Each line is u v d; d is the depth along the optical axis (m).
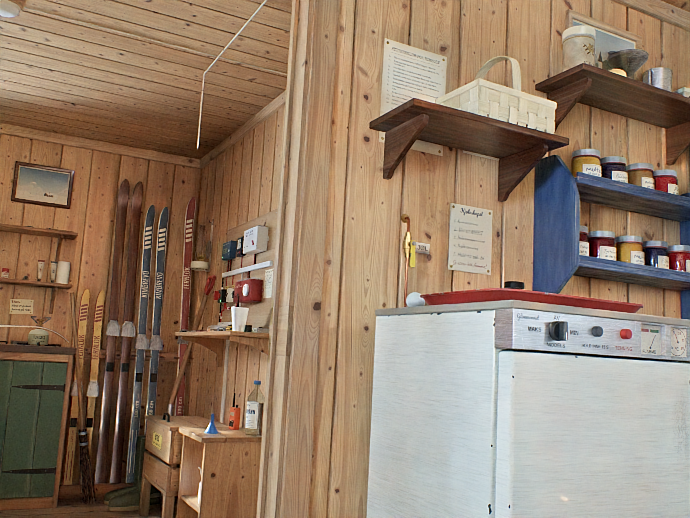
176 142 4.464
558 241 1.979
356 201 1.808
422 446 1.442
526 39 2.148
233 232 3.972
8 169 4.269
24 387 3.689
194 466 3.237
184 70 3.301
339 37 1.833
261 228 3.449
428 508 1.399
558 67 2.202
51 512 3.617
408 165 1.896
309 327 1.692
